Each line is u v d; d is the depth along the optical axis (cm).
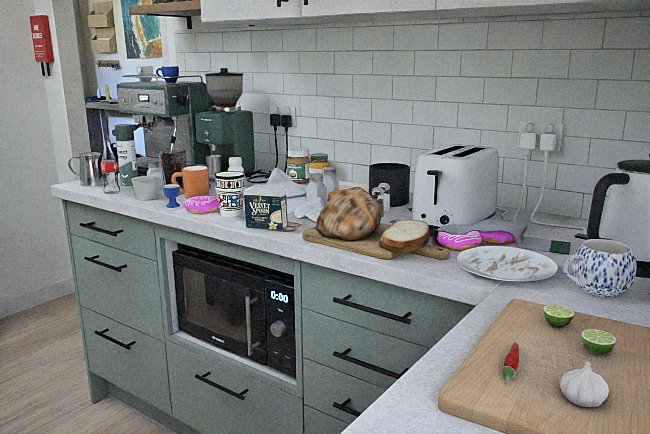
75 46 293.6
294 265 143.6
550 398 71.7
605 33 140.7
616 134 144.6
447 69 167.2
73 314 306.0
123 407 225.2
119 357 206.8
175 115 198.9
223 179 155.4
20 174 299.1
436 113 172.5
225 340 171.9
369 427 70.0
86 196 187.7
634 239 114.9
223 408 176.1
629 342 85.2
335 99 193.1
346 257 128.5
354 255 129.1
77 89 298.4
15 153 295.2
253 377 164.1
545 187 158.3
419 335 125.9
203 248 163.5
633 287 110.4
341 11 146.8
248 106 217.5
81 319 216.8
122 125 190.3
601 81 143.8
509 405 70.4
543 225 149.9
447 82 168.1
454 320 119.7
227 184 155.8
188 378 183.6
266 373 162.4
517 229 134.9
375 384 137.4
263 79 209.9
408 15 151.3
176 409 192.2
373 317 132.4
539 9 131.9
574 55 146.1
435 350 87.9
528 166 159.8
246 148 205.2
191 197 178.0
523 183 158.7
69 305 316.9
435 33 166.8
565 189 155.3
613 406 70.0
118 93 209.8
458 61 164.6
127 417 218.9
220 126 194.1
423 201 145.4
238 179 156.4
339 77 190.1
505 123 160.8
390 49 176.6
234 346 170.0
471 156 142.9
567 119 150.7
